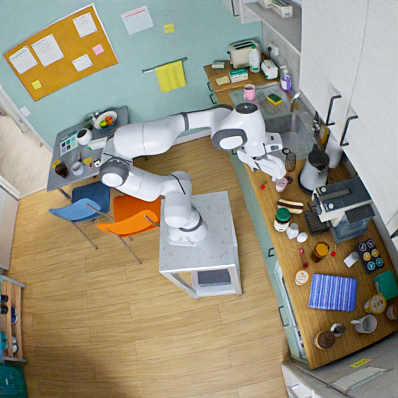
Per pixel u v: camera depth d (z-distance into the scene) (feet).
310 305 3.581
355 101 2.190
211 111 2.847
